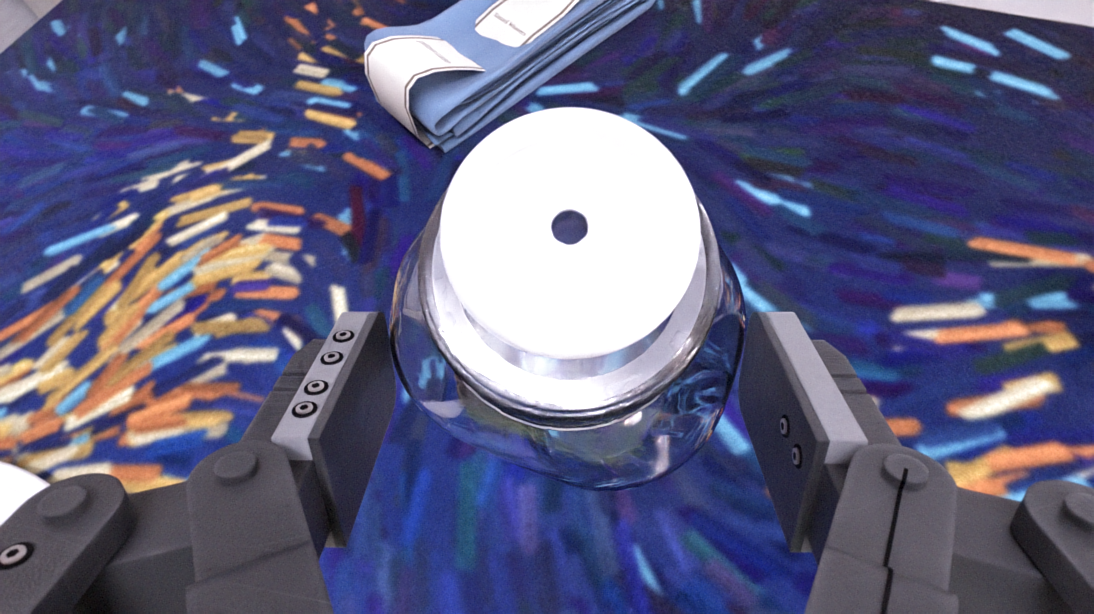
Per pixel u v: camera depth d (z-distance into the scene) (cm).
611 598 30.0
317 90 49.4
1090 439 31.1
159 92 51.4
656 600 29.7
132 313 41.0
